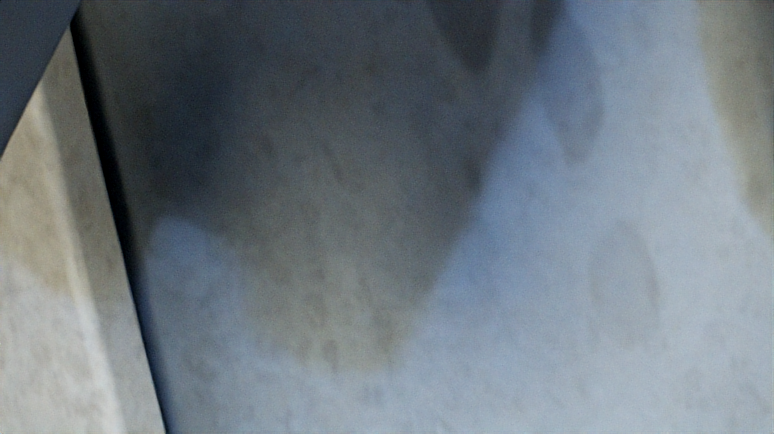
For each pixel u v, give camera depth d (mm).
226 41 289
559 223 272
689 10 255
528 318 278
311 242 292
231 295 301
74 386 273
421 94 277
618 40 261
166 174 301
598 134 266
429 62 275
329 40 281
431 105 276
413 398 291
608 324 273
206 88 293
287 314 297
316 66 283
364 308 291
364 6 277
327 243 291
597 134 266
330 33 281
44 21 57
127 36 298
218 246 300
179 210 302
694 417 270
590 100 265
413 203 282
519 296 278
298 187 290
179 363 310
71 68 273
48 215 267
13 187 269
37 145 265
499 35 269
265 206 294
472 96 273
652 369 271
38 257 270
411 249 284
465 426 288
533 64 267
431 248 283
